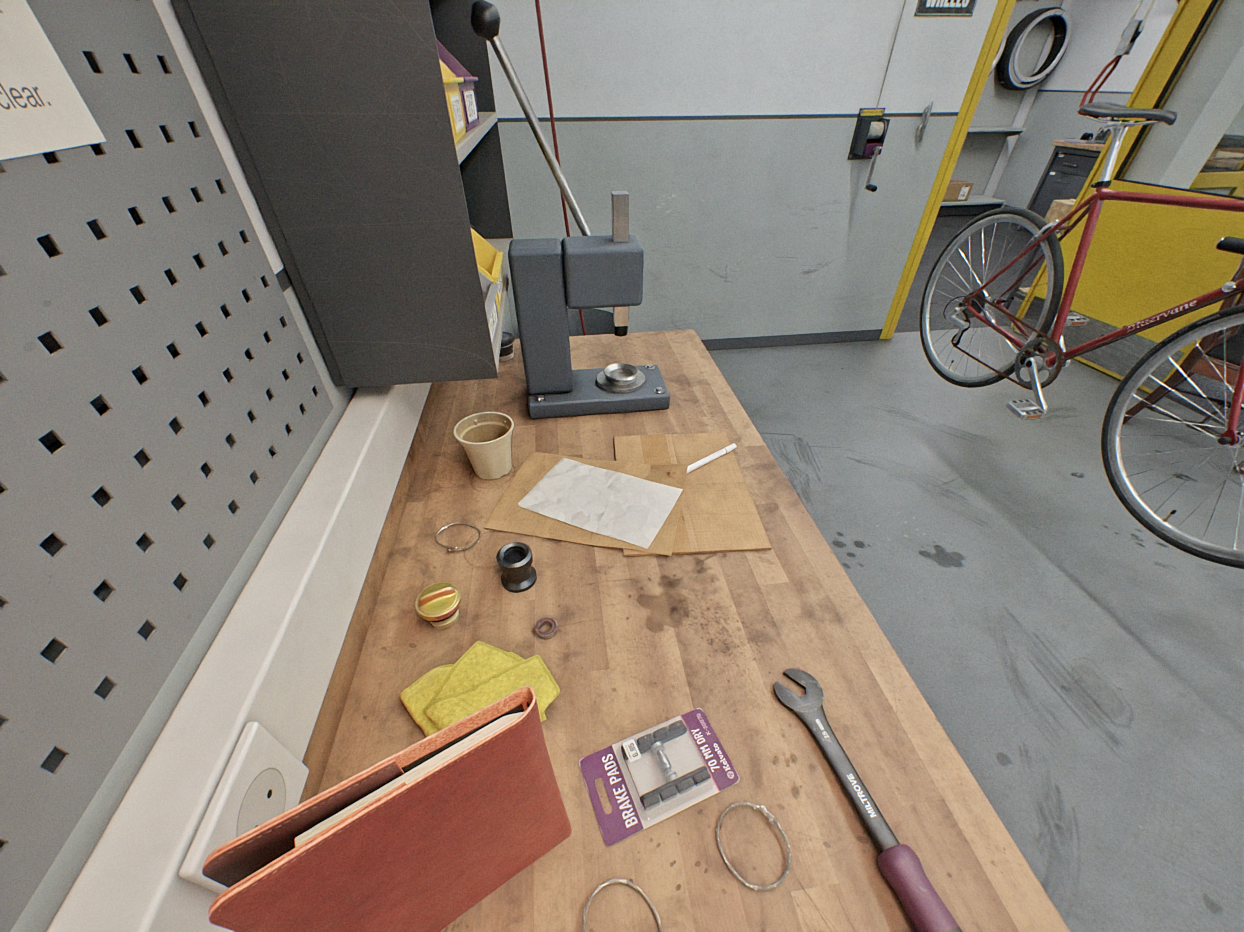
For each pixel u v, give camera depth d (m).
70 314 0.274
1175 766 1.318
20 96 0.258
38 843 0.236
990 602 1.726
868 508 2.101
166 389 0.334
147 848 0.271
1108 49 5.259
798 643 0.582
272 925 0.250
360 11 0.403
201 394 0.388
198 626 0.343
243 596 0.401
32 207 0.259
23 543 0.240
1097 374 3.032
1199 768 1.314
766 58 2.368
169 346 0.361
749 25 2.283
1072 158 5.173
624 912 0.396
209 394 0.374
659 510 0.750
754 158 2.628
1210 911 1.092
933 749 0.491
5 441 0.237
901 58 2.439
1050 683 1.496
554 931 0.387
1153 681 1.502
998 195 6.669
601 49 2.267
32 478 0.247
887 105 2.557
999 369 1.936
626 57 2.297
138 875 0.262
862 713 0.518
